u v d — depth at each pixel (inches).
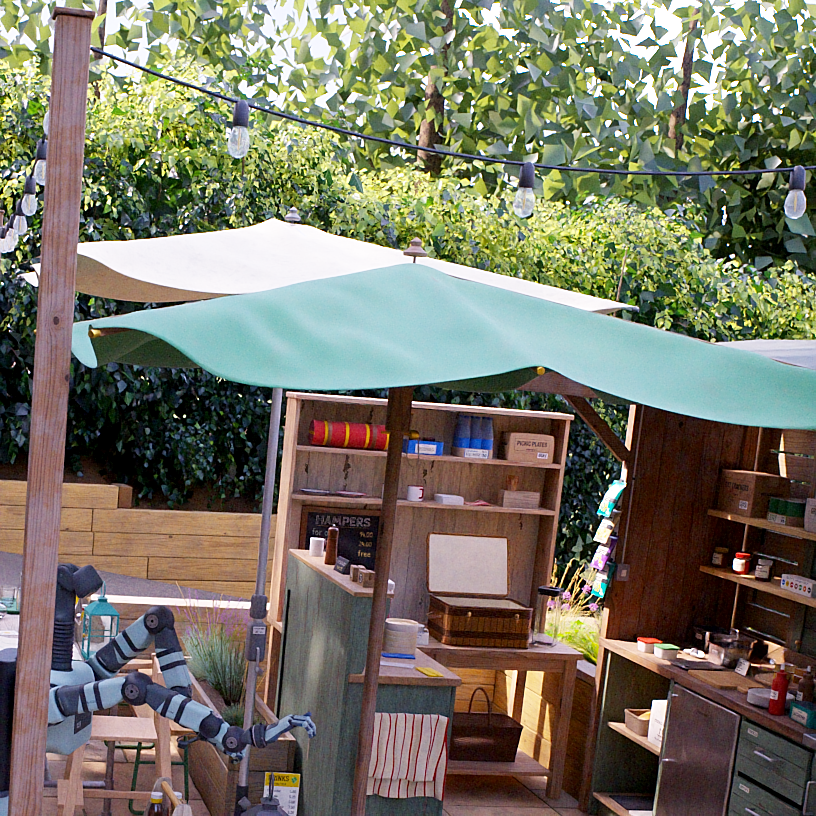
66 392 113.06
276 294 123.70
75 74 108.77
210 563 417.67
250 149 446.51
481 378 181.72
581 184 784.42
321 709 242.74
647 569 279.91
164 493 423.02
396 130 826.24
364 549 303.48
